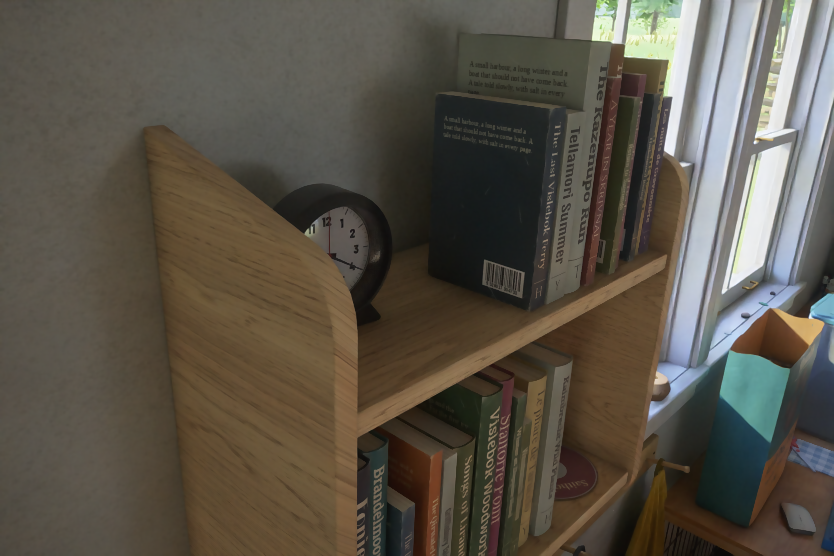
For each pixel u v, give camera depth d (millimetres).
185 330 538
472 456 609
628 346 844
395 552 562
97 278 511
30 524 525
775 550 1596
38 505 526
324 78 615
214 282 487
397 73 679
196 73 524
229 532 576
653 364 830
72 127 468
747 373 1555
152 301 549
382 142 690
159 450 594
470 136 608
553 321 616
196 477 594
